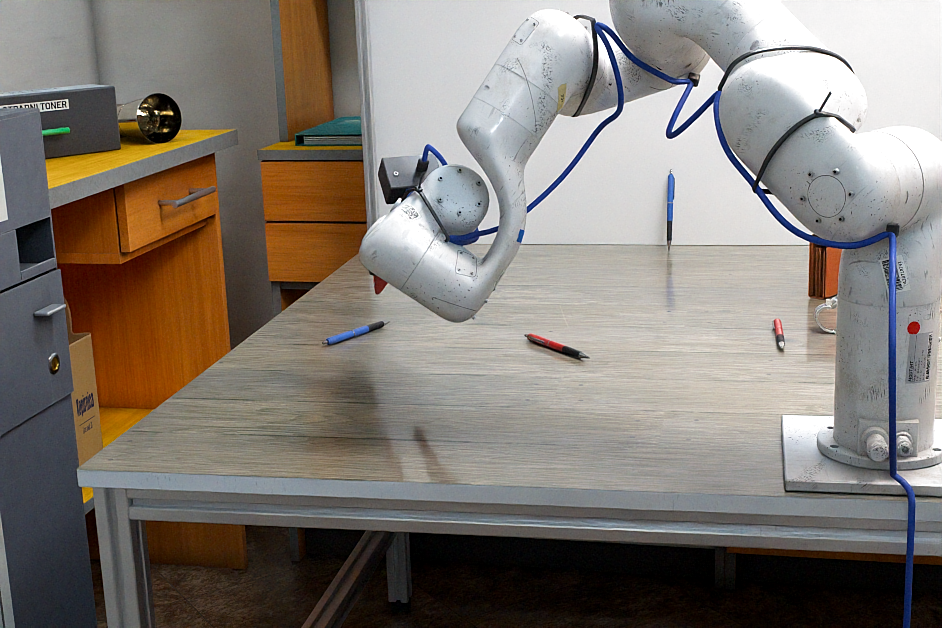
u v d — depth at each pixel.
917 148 1.249
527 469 1.373
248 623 2.613
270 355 1.811
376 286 1.696
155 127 2.544
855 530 1.296
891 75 2.270
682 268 2.227
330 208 2.650
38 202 1.702
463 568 2.817
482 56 2.390
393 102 2.440
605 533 1.335
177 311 2.736
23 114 1.664
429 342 1.846
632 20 1.367
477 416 1.538
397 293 2.127
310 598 2.707
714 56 1.369
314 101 2.906
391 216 1.430
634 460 1.387
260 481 1.381
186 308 2.730
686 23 1.355
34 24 2.874
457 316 1.436
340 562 2.866
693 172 2.371
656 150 2.374
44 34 2.913
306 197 2.655
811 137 1.218
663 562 2.743
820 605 2.603
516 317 1.959
